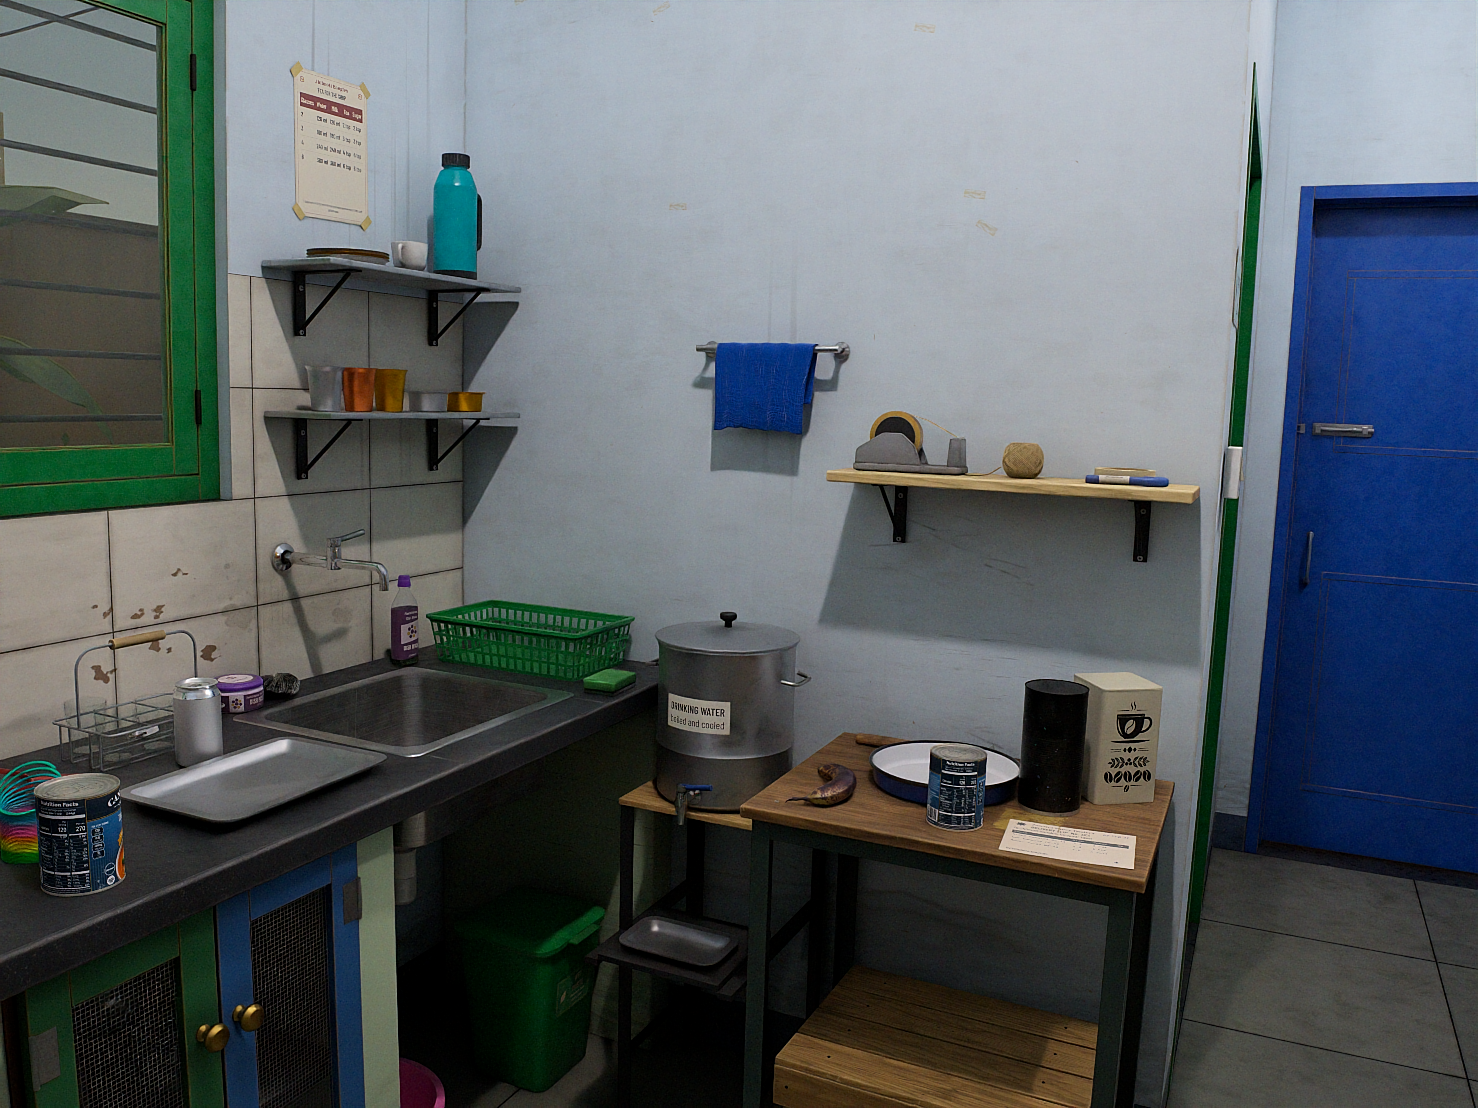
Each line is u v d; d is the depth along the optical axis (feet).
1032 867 5.367
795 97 7.172
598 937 7.898
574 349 8.063
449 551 8.528
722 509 7.698
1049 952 7.051
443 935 8.812
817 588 7.463
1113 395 6.548
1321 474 11.707
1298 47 11.032
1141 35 6.270
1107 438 6.587
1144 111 6.309
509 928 7.499
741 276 7.460
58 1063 3.847
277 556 6.993
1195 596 6.470
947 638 7.124
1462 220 10.912
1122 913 5.255
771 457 7.505
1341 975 9.363
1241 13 6.041
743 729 6.719
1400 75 10.681
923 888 7.366
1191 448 6.397
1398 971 9.432
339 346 7.358
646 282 7.763
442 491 8.401
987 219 6.746
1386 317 11.294
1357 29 10.793
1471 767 11.374
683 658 6.738
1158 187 6.322
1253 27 6.473
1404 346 11.252
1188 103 6.207
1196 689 6.520
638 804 6.950
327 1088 5.116
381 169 7.554
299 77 6.845
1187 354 6.353
